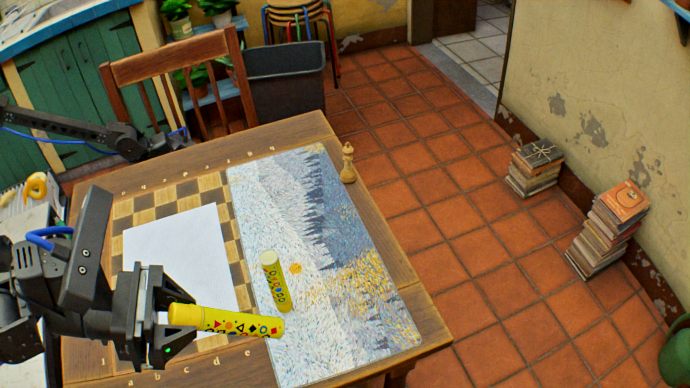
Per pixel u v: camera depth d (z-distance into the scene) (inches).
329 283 27.39
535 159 65.22
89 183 36.56
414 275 27.39
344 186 33.76
